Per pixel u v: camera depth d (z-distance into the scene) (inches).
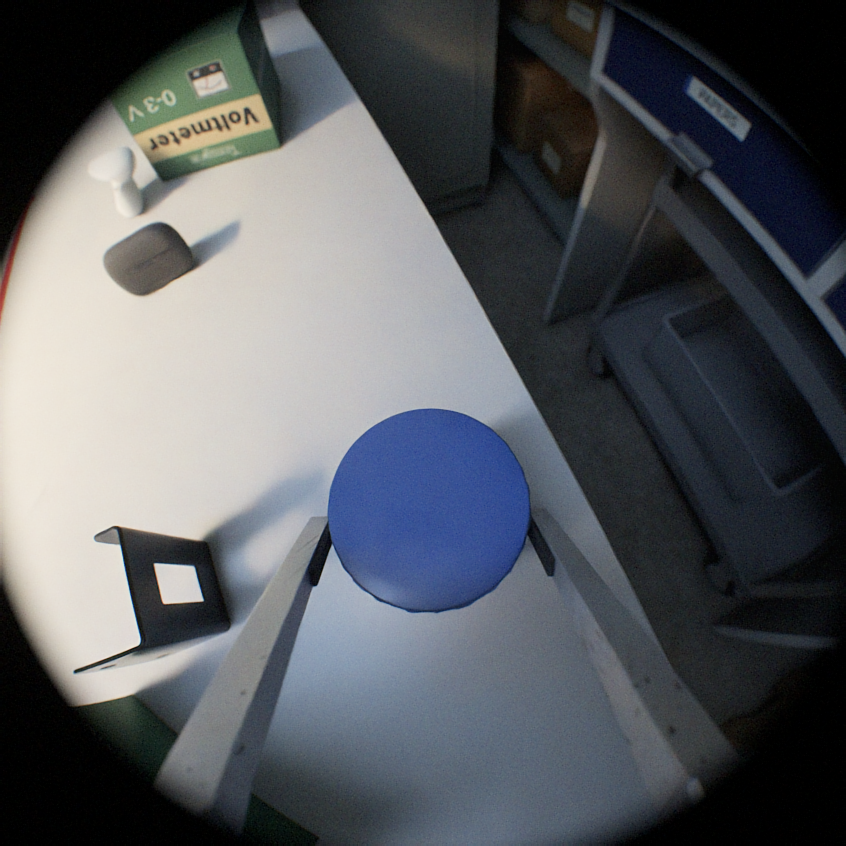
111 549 9.58
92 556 9.53
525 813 7.19
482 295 45.78
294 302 11.98
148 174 15.01
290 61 17.60
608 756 7.50
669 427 32.94
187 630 7.26
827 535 28.79
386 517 5.28
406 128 37.32
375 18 27.38
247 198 13.85
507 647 8.43
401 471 5.49
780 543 28.97
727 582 30.83
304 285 12.19
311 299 11.98
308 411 10.67
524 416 10.29
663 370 33.13
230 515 9.77
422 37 29.99
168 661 8.58
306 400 10.78
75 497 10.13
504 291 45.82
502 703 8.04
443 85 34.57
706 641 31.99
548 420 40.01
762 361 33.70
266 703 3.09
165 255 11.55
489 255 47.82
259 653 3.30
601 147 24.56
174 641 6.88
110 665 6.56
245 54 11.28
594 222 30.92
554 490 9.58
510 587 8.87
